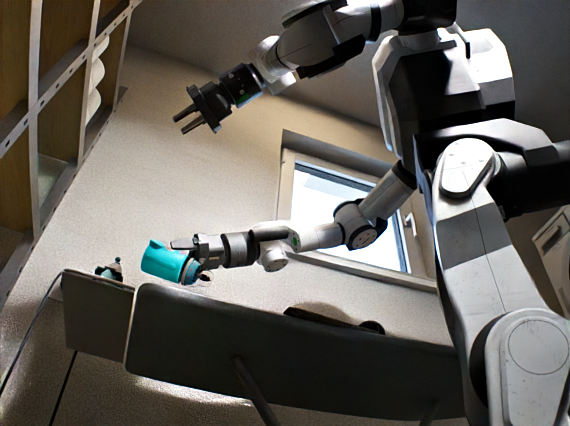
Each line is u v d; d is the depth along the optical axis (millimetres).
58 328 999
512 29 2028
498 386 410
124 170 1483
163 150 1632
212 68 2184
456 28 962
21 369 886
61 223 1227
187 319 783
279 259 1089
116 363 998
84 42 1108
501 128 773
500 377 417
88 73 1177
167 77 1998
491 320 502
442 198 652
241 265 1075
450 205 637
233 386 960
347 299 1431
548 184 690
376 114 2340
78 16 1082
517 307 516
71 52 1054
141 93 1837
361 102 2297
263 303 1302
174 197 1483
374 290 1503
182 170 1593
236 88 1001
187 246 992
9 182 1013
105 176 1429
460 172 673
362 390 965
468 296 546
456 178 665
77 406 882
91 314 808
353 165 2165
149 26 2044
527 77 2184
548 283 1900
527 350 423
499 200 693
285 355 858
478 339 483
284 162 1972
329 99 2288
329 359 867
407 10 869
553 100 2263
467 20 2011
